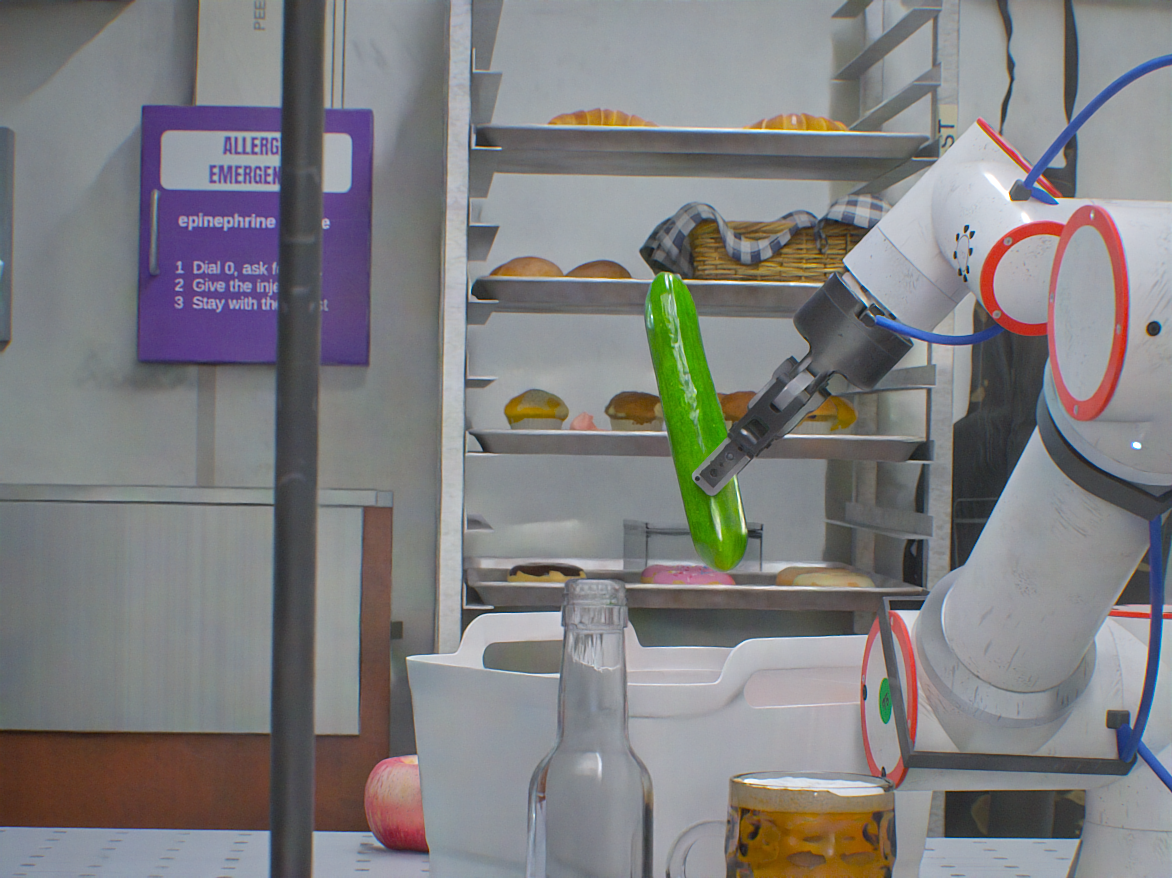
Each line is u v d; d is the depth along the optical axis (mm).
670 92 3861
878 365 2203
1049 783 2059
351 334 3737
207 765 3726
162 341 3722
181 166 3717
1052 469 1809
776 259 3237
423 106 3841
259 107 3722
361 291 3736
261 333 3730
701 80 3863
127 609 3690
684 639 3883
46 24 3806
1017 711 1976
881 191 3793
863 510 3714
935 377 3210
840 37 3874
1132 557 1857
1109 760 2029
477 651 2307
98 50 3812
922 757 2007
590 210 3859
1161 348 1663
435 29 3839
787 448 3215
